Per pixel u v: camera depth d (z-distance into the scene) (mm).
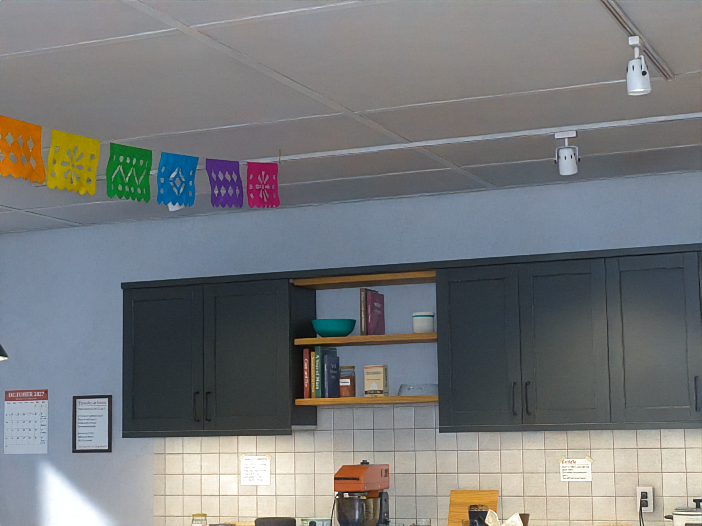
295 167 6262
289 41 4263
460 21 4083
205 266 7513
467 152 5988
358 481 6467
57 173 4463
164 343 7193
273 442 7230
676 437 6404
